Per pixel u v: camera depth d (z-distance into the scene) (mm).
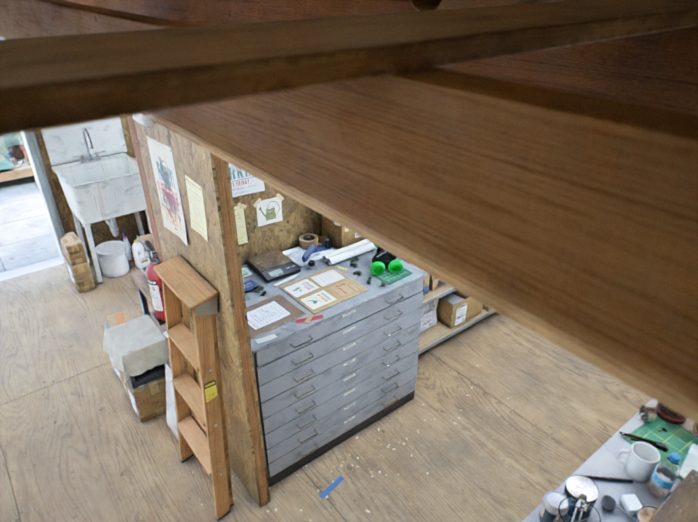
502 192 313
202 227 1939
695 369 255
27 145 4149
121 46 324
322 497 2608
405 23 456
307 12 1393
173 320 2361
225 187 1753
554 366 3467
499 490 2645
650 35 770
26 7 1262
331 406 2693
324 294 2564
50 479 2703
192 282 2092
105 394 3240
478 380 3349
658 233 249
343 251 2893
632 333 275
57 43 337
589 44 843
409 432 2975
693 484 781
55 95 225
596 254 277
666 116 248
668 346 262
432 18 500
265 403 2374
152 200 2364
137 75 244
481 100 305
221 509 2484
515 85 313
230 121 575
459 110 320
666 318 258
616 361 288
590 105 268
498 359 3529
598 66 842
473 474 2729
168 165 2029
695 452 1732
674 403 269
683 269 245
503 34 403
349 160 425
